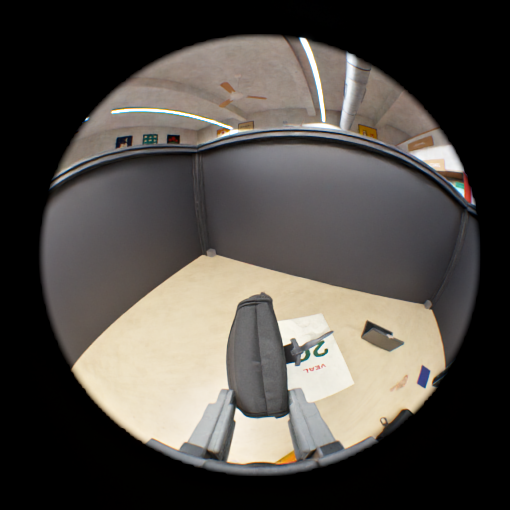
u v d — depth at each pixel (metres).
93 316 0.214
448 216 0.156
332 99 1.401
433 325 0.216
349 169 0.354
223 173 0.559
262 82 1.205
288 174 0.458
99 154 0.126
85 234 0.191
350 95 0.697
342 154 0.339
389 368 0.195
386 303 0.437
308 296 0.530
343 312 0.442
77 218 0.144
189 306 0.471
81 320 0.148
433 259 0.272
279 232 0.583
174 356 0.289
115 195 0.276
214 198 0.641
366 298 0.486
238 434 0.115
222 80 1.026
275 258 0.649
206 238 0.767
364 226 0.417
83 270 0.192
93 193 0.183
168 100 1.162
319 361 0.295
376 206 0.363
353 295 0.513
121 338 0.269
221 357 0.315
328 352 0.315
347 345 0.323
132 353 0.242
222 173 0.561
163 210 0.503
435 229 0.232
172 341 0.332
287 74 0.874
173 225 0.576
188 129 3.197
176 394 0.185
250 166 0.499
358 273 0.501
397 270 0.402
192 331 0.380
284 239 0.588
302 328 0.403
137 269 0.435
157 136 2.355
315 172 0.414
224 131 3.291
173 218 0.565
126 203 0.331
